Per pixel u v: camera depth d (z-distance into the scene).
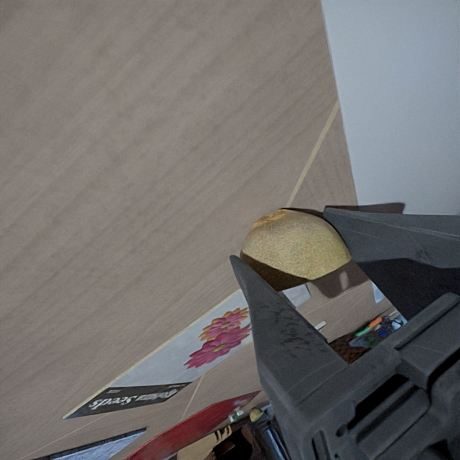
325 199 0.180
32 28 0.060
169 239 0.131
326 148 0.142
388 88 0.131
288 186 0.149
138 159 0.094
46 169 0.081
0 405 0.158
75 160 0.083
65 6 0.060
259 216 0.155
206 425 0.706
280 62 0.095
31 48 0.062
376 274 0.140
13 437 0.196
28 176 0.080
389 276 0.133
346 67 0.109
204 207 0.127
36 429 0.206
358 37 0.102
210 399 0.485
